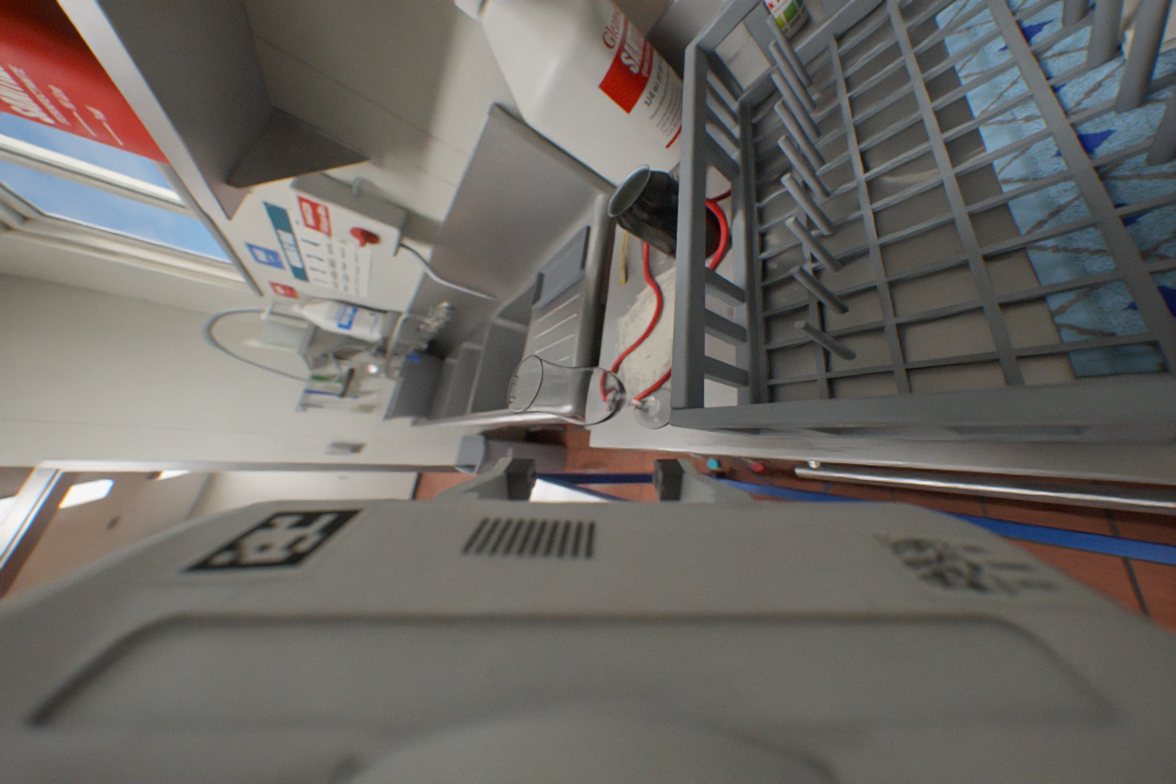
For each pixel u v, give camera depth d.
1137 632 0.051
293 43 0.445
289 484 4.614
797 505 0.088
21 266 1.194
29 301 1.288
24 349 1.261
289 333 1.749
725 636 0.052
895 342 0.189
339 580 0.060
